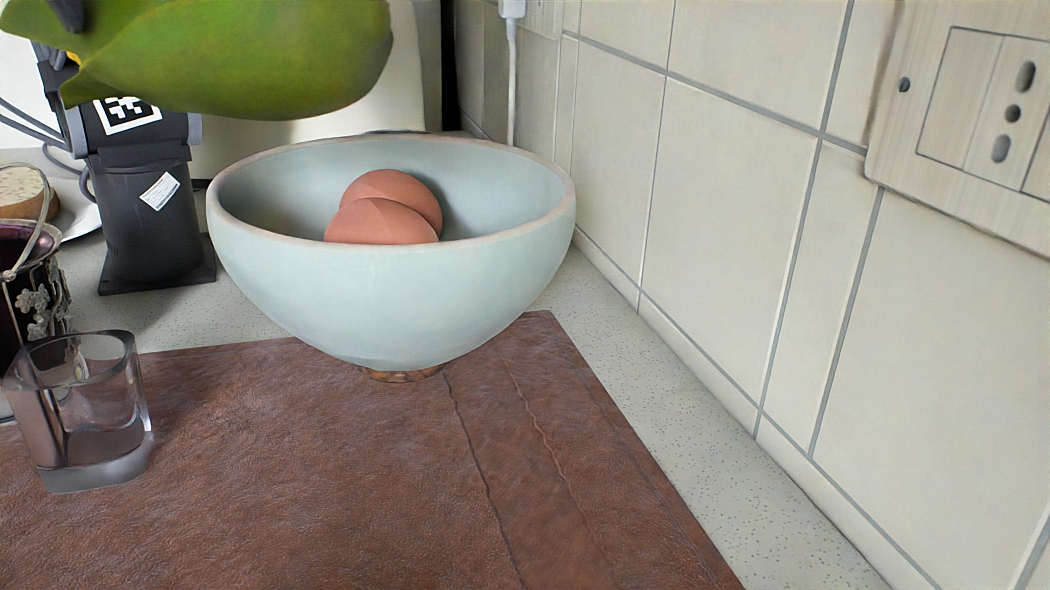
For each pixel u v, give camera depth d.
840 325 0.335
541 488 0.359
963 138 0.252
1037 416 0.246
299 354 0.459
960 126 0.253
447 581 0.306
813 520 0.350
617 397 0.435
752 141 0.382
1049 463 0.244
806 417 0.364
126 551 0.313
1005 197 0.239
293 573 0.306
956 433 0.279
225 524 0.329
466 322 0.358
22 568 0.303
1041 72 0.223
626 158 0.529
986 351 0.262
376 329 0.345
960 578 0.284
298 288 0.333
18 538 0.317
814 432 0.361
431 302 0.337
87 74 0.266
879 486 0.321
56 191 0.668
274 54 0.221
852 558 0.329
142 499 0.341
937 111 0.261
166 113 0.500
